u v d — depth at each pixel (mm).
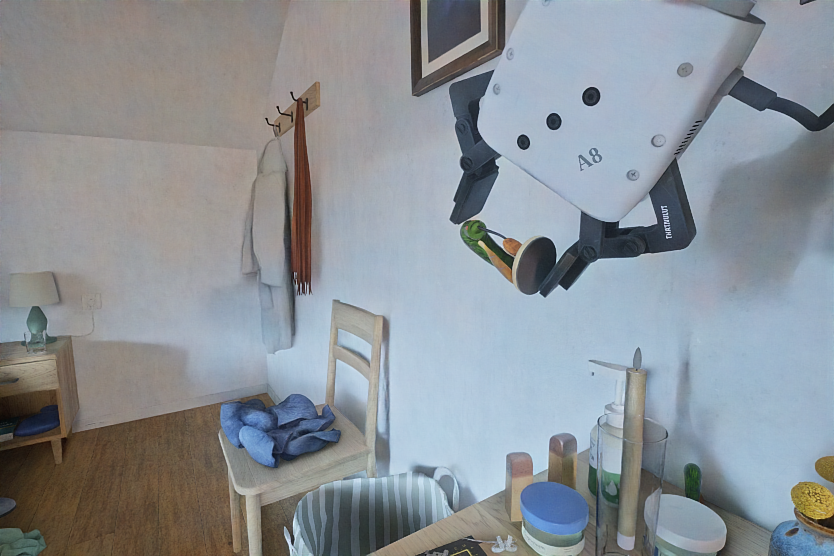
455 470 982
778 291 441
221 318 2573
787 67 420
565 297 680
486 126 228
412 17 961
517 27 193
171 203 2369
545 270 267
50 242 2088
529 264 252
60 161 2080
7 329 2025
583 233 224
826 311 409
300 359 2054
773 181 438
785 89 423
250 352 2687
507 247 254
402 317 1148
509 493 475
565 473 510
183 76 1991
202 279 2494
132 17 1682
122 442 2100
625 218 583
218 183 2495
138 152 2260
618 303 601
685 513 406
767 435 457
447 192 933
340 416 1406
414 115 1027
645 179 184
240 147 2531
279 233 1936
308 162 1631
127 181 2244
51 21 1602
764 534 442
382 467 1328
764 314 453
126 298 2290
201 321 2512
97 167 2166
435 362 1023
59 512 1562
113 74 1876
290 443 1085
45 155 2046
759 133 445
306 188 1649
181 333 2457
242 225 2592
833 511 309
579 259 239
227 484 1749
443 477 1028
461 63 828
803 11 406
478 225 274
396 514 1050
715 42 147
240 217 2581
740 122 459
